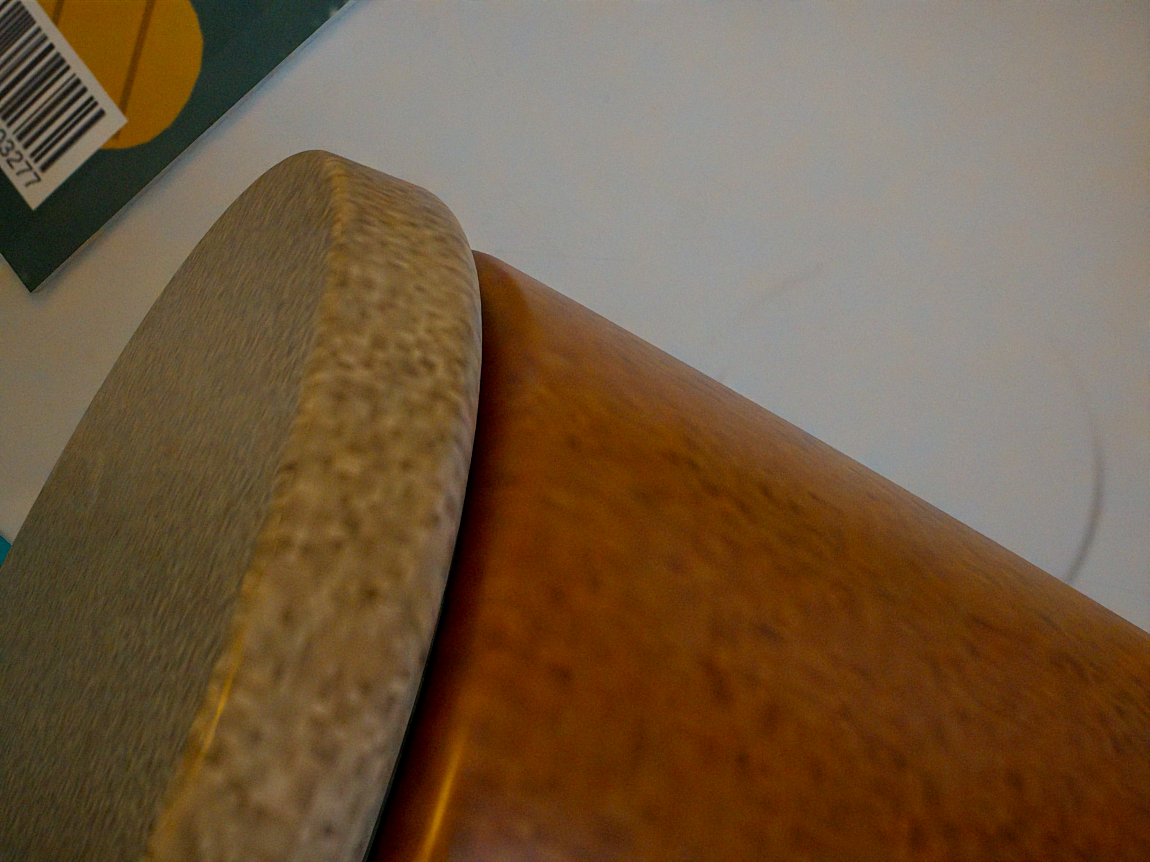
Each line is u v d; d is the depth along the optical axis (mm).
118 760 100
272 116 336
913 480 319
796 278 319
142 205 343
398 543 96
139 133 338
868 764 109
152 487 125
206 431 117
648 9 319
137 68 336
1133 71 304
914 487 319
